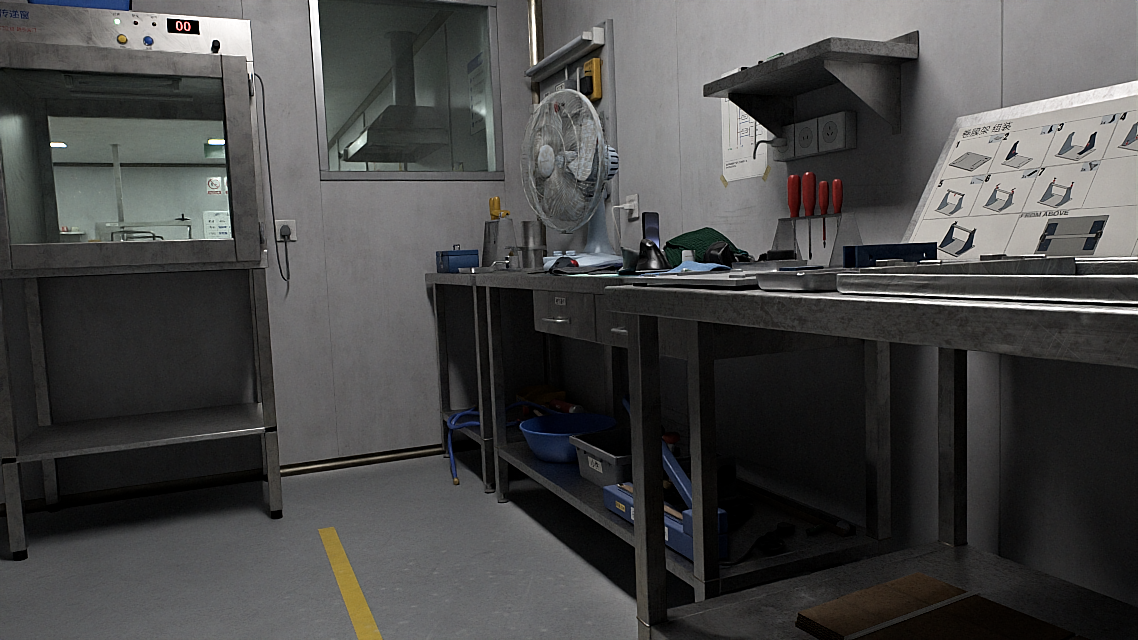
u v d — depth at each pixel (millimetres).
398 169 6491
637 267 1787
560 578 2081
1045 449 1478
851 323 773
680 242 2033
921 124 1683
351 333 3312
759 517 1904
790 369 2134
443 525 2534
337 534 2491
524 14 3534
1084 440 1408
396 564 2223
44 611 2008
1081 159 1255
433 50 5242
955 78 1598
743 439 2354
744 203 2267
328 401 3290
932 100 1653
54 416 2897
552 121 2381
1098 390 1379
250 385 3163
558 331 2145
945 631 1159
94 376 2941
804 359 2079
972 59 1559
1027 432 1509
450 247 3462
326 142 3217
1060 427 1448
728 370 2400
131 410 2997
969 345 651
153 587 2132
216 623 1899
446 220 3447
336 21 5010
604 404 3219
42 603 2057
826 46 1589
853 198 1878
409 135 4949
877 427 1708
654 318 1240
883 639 1143
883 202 1794
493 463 2857
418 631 1816
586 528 2452
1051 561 1483
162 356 3029
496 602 1952
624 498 1912
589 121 2360
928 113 1664
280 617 1918
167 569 2257
